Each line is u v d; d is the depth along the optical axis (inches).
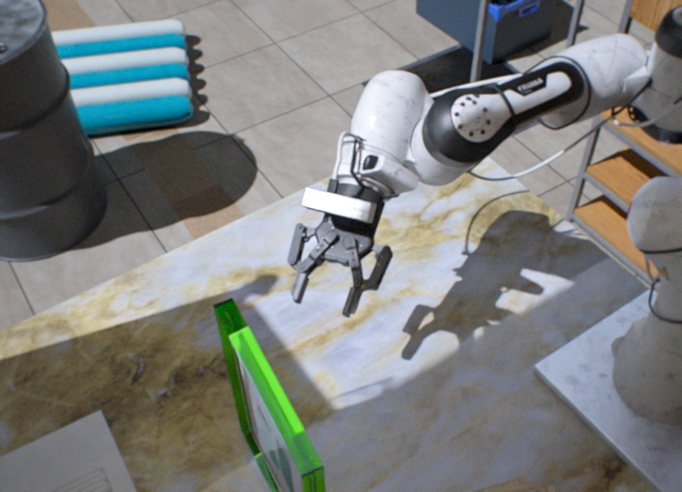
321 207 39.07
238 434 46.00
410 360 49.42
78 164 98.80
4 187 92.77
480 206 58.56
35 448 45.42
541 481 43.99
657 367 43.59
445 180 43.48
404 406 47.22
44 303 97.46
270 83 127.65
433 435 45.92
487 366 49.11
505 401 47.43
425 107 43.71
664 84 45.12
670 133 47.11
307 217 57.85
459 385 48.19
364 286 40.56
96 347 50.15
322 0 144.58
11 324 95.31
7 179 92.08
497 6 122.89
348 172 41.25
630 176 97.75
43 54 87.54
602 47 45.70
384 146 41.58
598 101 45.37
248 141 117.99
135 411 47.04
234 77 128.77
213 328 51.13
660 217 36.75
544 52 133.28
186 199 109.69
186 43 130.73
